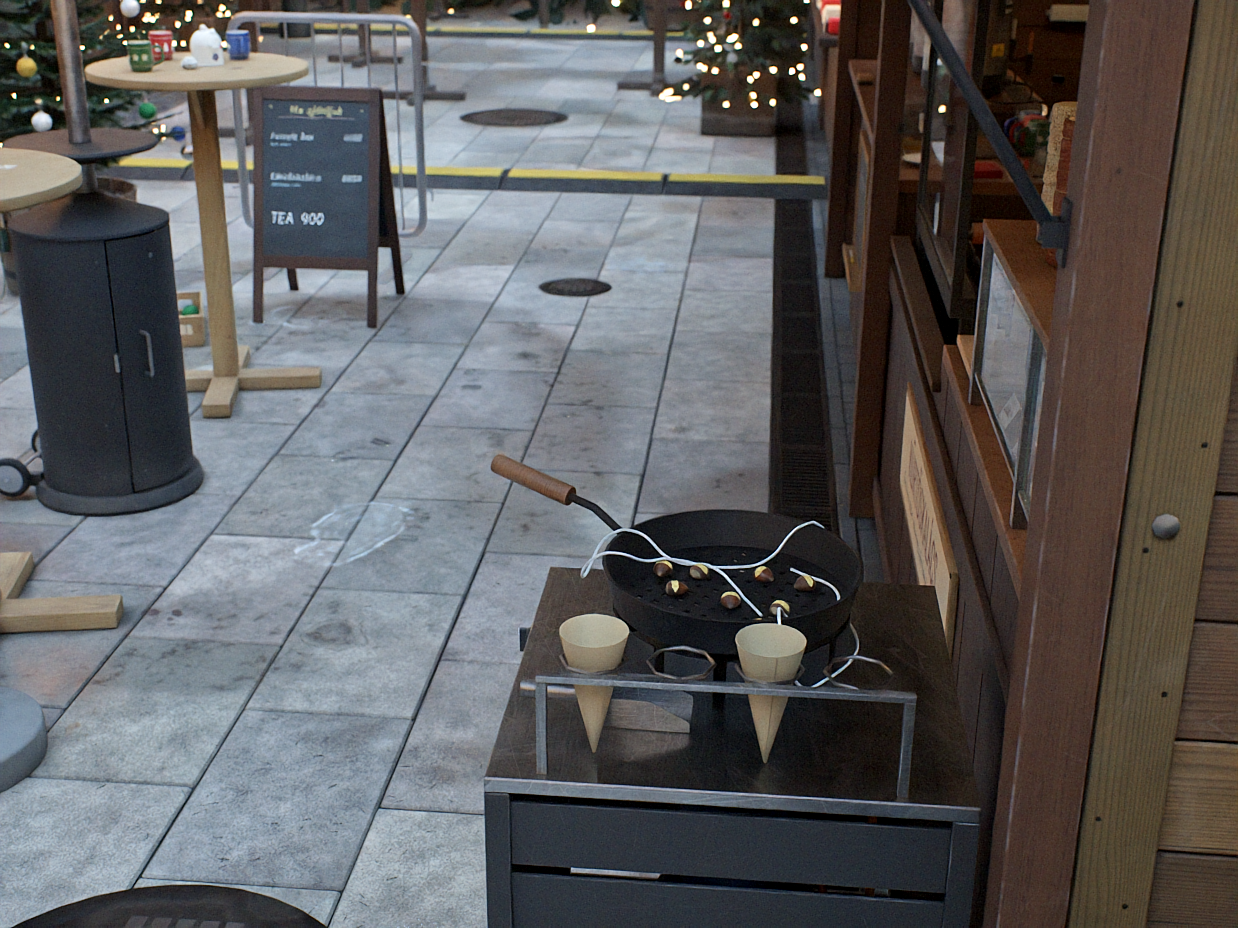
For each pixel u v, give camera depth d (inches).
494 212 316.80
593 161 367.59
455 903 111.26
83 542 167.58
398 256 254.99
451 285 264.95
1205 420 56.84
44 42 246.12
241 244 290.45
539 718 69.08
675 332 240.91
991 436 99.33
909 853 69.40
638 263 279.11
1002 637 85.34
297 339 235.86
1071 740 61.81
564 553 165.74
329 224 239.92
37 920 109.30
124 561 163.25
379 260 280.24
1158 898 65.05
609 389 215.32
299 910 110.38
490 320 245.80
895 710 75.54
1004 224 99.53
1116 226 54.25
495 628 149.95
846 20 255.01
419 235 297.93
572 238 296.59
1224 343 55.74
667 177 340.78
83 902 111.14
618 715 73.58
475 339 236.49
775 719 69.71
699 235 299.57
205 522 172.64
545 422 203.01
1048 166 93.20
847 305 254.94
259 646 146.39
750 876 70.70
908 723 67.31
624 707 73.38
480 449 193.88
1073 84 255.55
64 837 118.37
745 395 213.35
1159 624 59.98
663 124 415.84
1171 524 58.24
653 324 244.27
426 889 112.72
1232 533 58.81
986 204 164.90
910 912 70.54
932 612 85.16
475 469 187.73
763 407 208.88
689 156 374.09
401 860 115.89
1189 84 52.63
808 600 80.75
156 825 119.82
